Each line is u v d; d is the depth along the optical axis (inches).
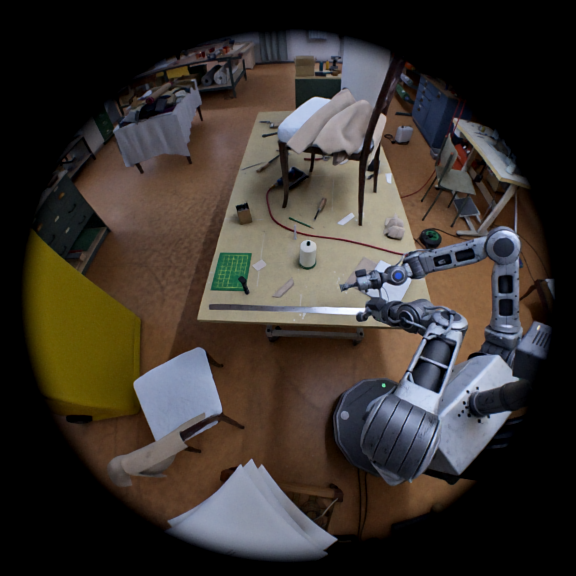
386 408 11.85
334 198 56.82
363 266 46.13
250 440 59.10
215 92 188.87
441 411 21.16
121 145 106.14
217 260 48.69
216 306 43.20
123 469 27.15
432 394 12.62
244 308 42.73
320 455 56.65
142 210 107.64
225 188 111.82
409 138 126.63
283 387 65.57
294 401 63.60
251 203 57.21
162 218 103.55
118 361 60.12
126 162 112.22
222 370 68.65
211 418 36.68
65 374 41.23
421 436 10.35
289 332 63.51
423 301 20.20
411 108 157.63
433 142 120.06
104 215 108.35
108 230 100.80
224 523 28.99
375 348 69.88
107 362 55.62
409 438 10.50
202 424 32.56
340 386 65.00
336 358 68.97
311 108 42.39
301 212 54.77
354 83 95.19
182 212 104.69
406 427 10.86
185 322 76.97
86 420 57.89
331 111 36.54
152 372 50.27
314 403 63.10
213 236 95.92
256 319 41.58
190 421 44.56
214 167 122.07
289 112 84.15
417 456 9.99
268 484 39.07
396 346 69.84
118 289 85.02
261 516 29.82
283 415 61.93
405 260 30.30
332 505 42.54
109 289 85.25
